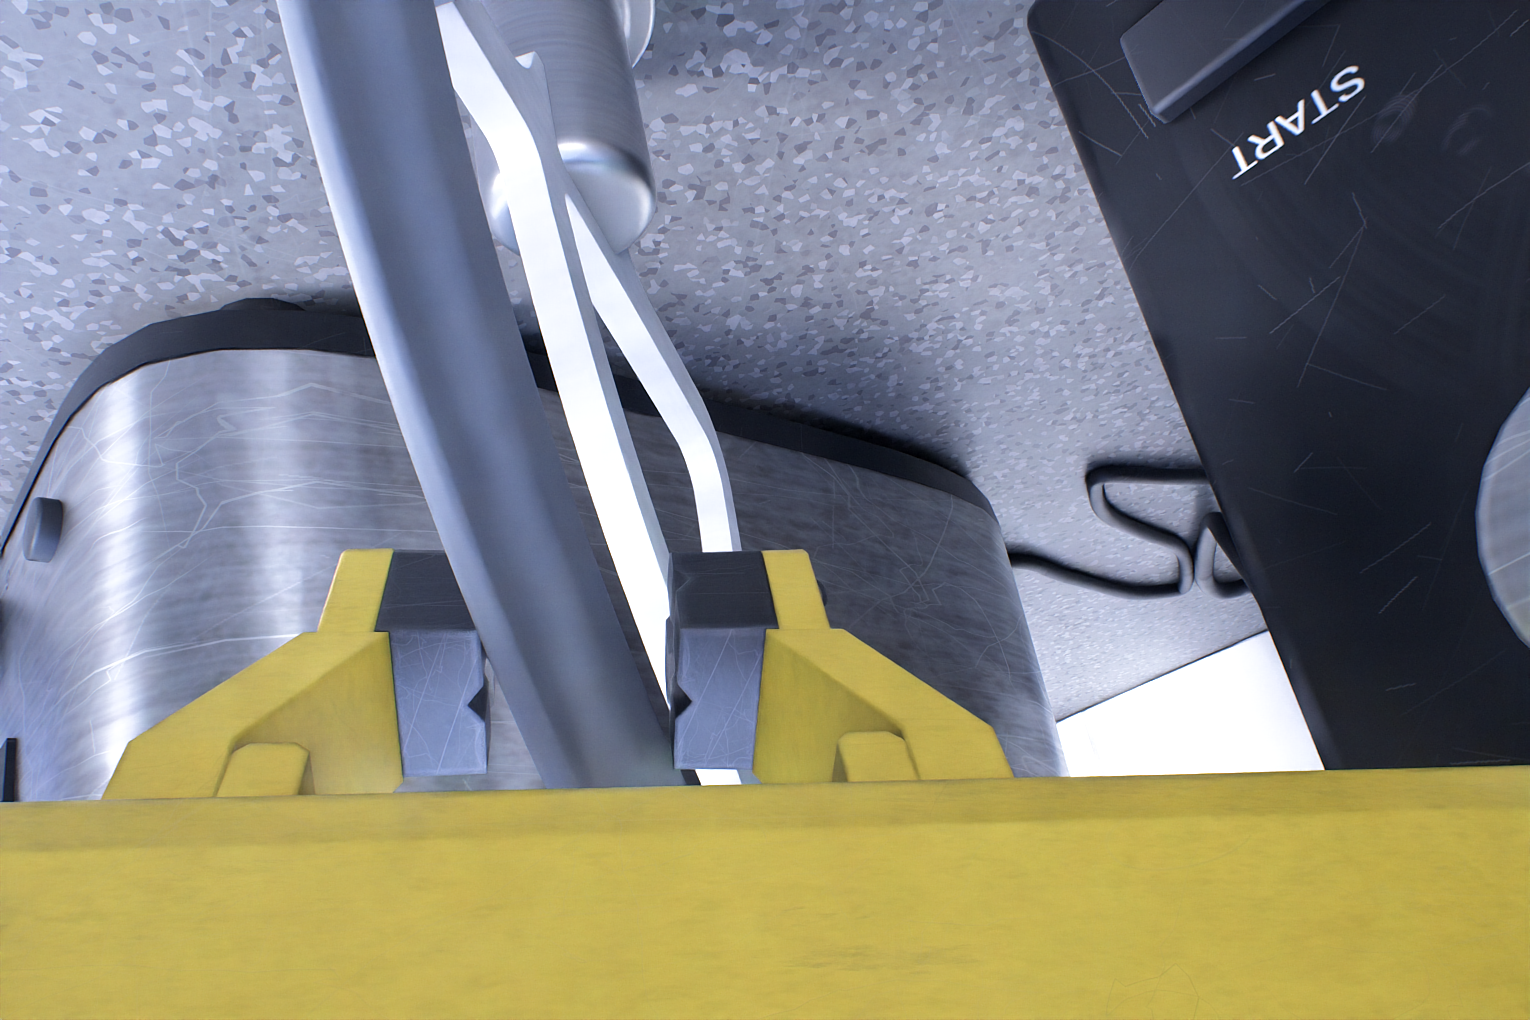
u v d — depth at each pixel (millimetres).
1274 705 584
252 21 196
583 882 76
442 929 73
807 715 115
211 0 191
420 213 106
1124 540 459
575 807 83
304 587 222
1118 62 187
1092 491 403
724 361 305
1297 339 159
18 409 271
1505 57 146
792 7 213
